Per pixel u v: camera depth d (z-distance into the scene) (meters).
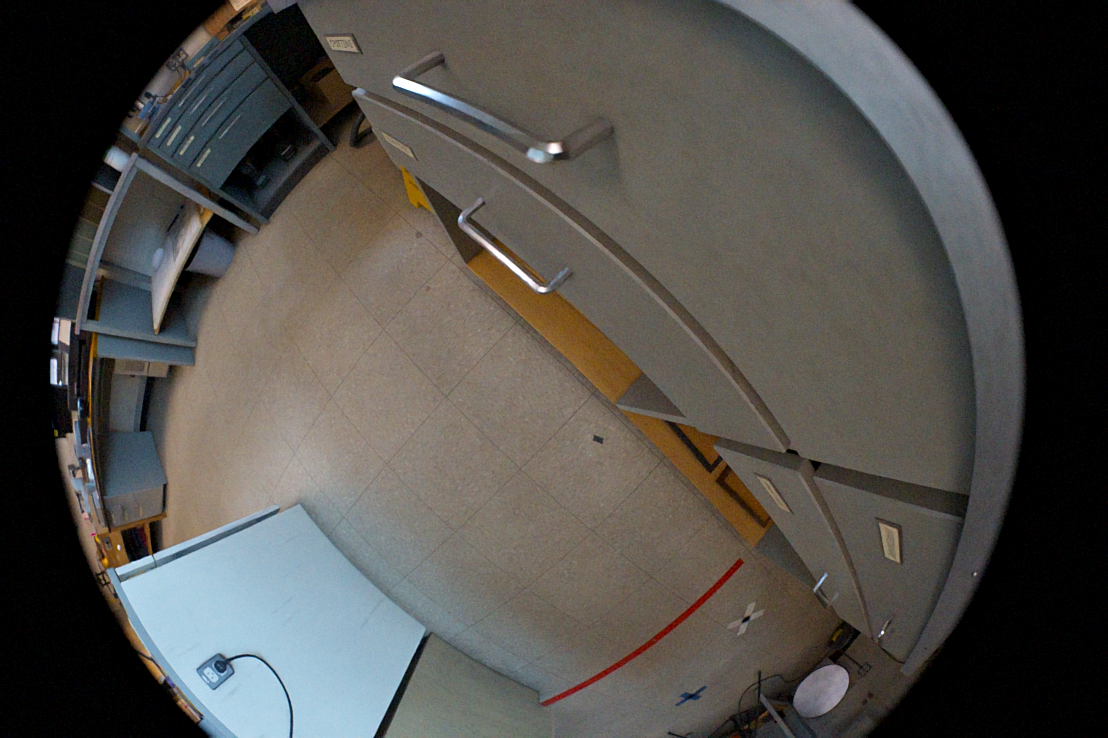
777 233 0.071
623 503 0.854
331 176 0.908
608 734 0.785
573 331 0.788
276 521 0.688
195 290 0.892
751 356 0.136
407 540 0.847
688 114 0.060
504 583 0.842
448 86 0.117
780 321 0.100
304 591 0.572
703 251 0.110
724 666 0.809
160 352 0.626
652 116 0.071
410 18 0.065
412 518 0.851
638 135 0.083
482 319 0.878
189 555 0.285
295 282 0.886
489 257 0.797
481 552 0.847
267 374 0.871
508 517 0.853
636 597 0.838
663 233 0.122
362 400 0.867
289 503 0.849
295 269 0.889
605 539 0.849
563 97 0.087
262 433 0.861
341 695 0.343
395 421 0.865
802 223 0.060
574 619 0.834
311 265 0.889
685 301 0.152
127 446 0.540
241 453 0.856
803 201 0.054
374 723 0.318
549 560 0.846
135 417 0.679
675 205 0.101
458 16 0.060
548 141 0.085
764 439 0.188
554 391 0.869
